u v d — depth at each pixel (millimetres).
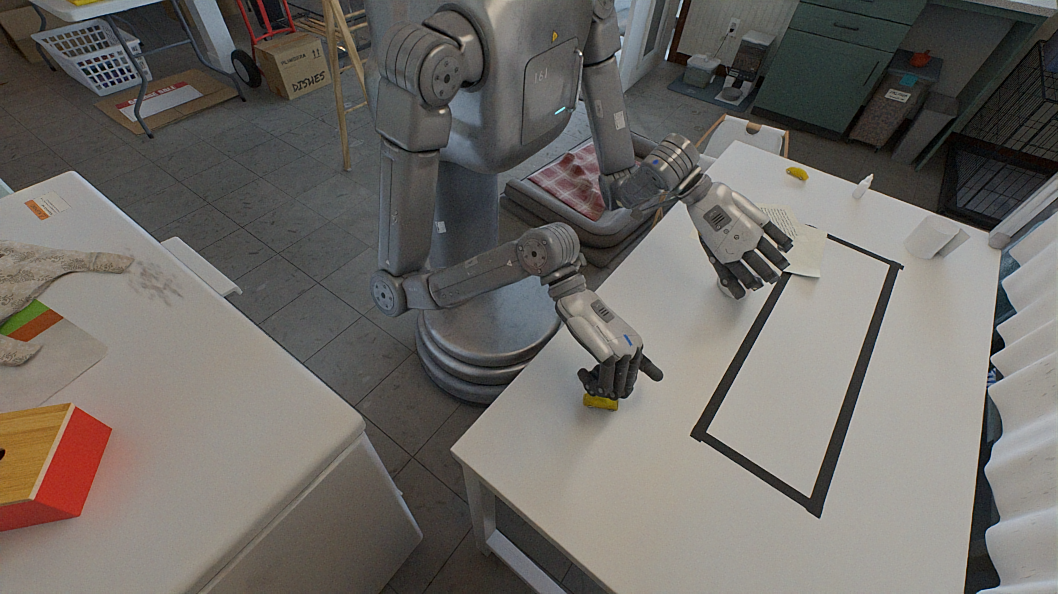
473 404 1612
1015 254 1074
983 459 1398
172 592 555
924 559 649
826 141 2961
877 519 682
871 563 643
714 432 766
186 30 2618
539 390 807
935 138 2719
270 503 627
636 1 2762
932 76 2506
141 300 848
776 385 829
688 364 853
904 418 794
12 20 3157
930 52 2760
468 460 721
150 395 723
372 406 1638
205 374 751
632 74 3278
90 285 868
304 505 699
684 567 633
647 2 2908
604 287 975
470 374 1510
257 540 646
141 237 959
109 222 986
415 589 1277
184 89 3093
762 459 738
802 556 647
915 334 917
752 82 3233
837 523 677
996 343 1168
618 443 748
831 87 2737
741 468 727
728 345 885
